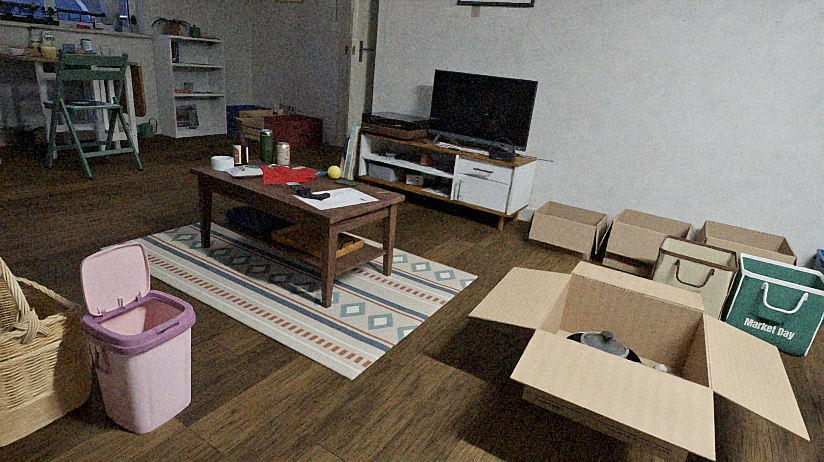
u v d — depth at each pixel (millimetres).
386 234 2126
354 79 3675
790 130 2368
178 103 4860
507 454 1263
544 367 1235
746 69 2406
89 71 3110
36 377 1140
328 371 1516
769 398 1238
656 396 1159
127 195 2929
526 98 2853
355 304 1929
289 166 2385
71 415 1242
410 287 2120
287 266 2199
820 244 2411
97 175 3260
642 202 2819
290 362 1540
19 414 1128
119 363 1120
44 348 1135
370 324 1797
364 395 1426
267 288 1983
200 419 1273
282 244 2089
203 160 3948
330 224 1756
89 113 4024
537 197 3164
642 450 1325
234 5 5148
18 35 3661
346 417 1333
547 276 1797
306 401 1377
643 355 1747
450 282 2204
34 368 1132
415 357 1633
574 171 2992
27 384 1128
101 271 1165
